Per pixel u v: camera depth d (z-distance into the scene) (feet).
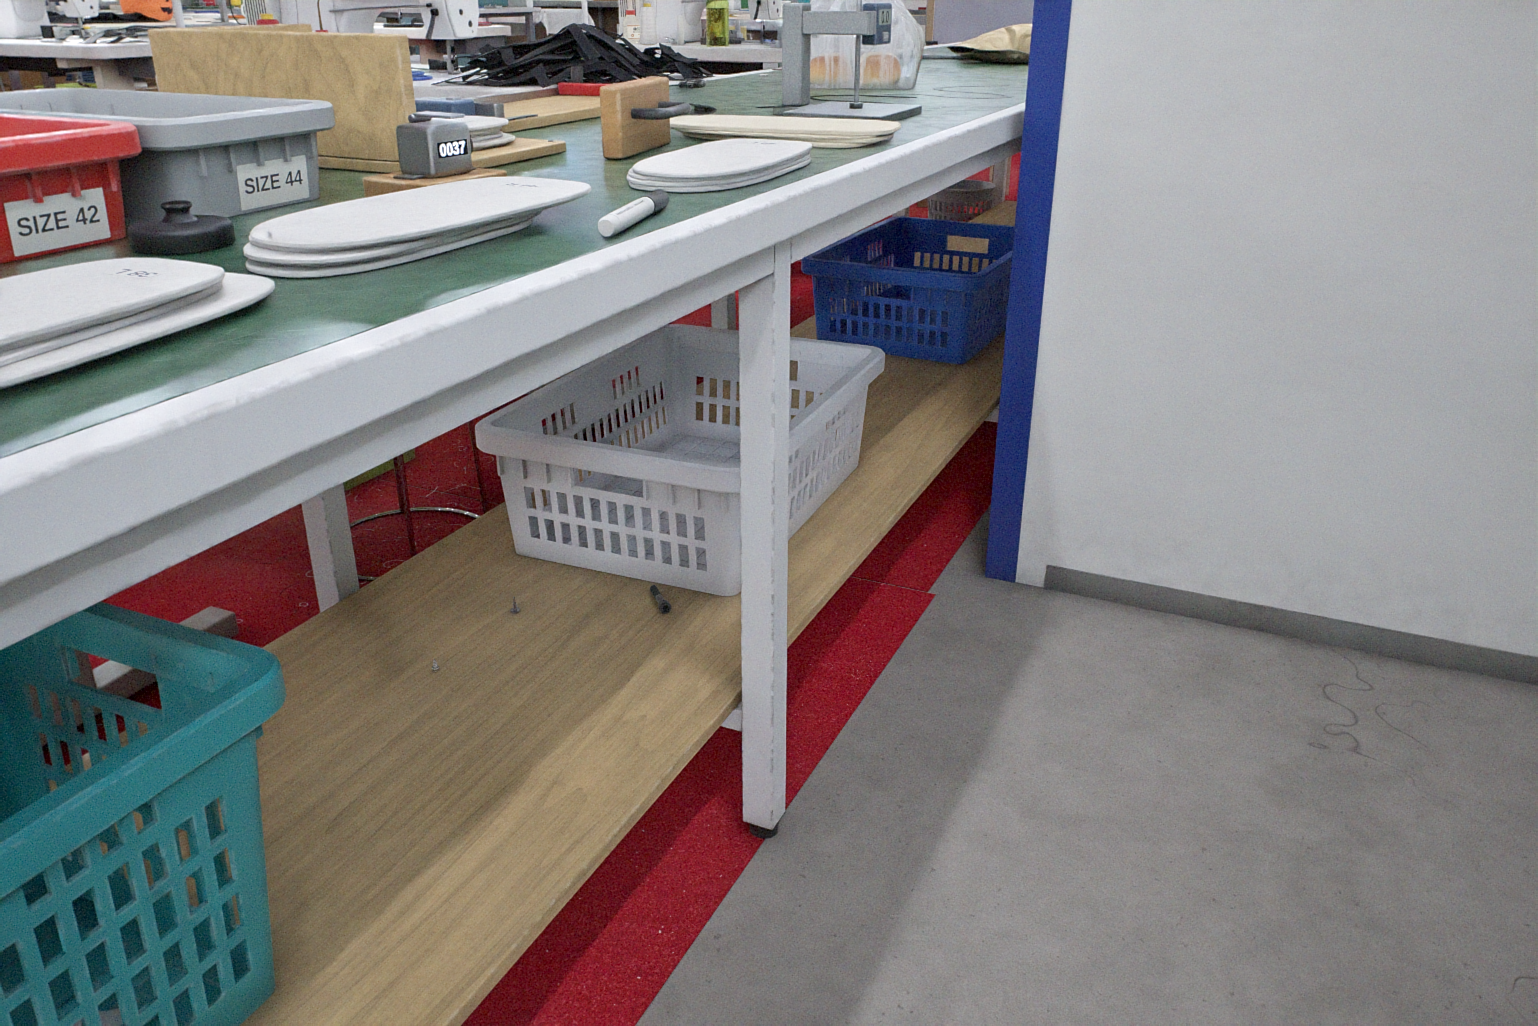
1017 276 6.039
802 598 5.189
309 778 4.009
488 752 4.146
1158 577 6.333
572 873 3.583
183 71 4.092
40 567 1.541
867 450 6.837
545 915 3.440
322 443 1.959
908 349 8.500
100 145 2.737
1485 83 4.931
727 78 7.853
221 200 3.135
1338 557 5.898
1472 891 4.422
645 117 4.215
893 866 4.542
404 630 4.927
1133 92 5.506
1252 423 5.833
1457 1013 3.897
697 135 4.789
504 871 3.591
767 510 4.085
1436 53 4.964
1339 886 4.445
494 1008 3.905
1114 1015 3.887
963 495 7.827
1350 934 4.221
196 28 4.211
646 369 6.609
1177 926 4.255
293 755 4.128
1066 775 5.067
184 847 3.688
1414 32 4.969
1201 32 5.299
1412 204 5.203
